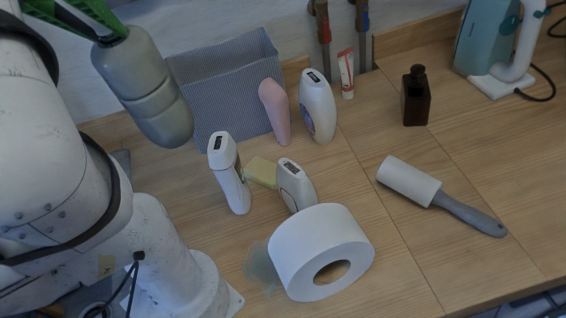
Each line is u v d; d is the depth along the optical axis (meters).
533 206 0.704
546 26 1.007
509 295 0.624
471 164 0.781
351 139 0.876
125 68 0.532
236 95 0.838
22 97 0.221
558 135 0.791
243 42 0.885
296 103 0.983
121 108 0.967
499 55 0.877
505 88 0.868
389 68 1.008
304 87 0.785
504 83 0.878
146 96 0.574
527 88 0.884
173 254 0.534
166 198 0.858
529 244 0.662
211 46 0.865
